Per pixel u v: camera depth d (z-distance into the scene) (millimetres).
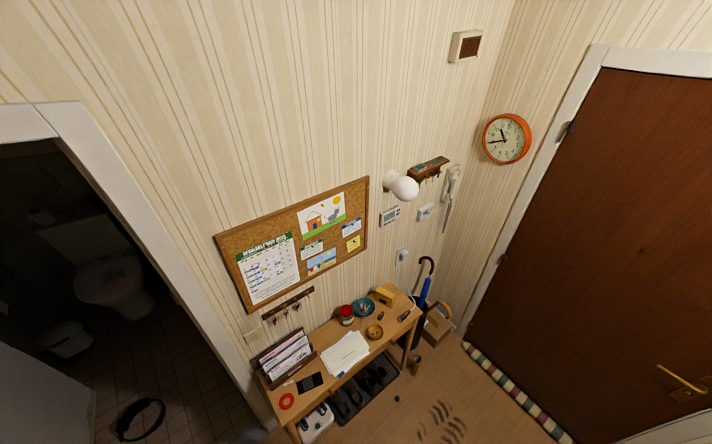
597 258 1379
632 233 1238
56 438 1676
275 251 1098
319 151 996
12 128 556
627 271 1310
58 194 2214
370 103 1027
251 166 867
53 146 1946
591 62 1116
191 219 839
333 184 1121
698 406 1350
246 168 861
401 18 930
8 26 513
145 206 737
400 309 1728
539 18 1196
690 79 979
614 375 1562
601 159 1214
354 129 1043
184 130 712
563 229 1443
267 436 1924
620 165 1177
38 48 536
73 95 581
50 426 1668
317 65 834
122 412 2022
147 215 751
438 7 1001
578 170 1291
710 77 946
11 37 519
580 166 1279
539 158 1384
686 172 1059
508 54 1327
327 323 1640
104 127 626
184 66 651
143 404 1990
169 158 724
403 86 1085
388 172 1289
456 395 2147
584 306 1523
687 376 1325
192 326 2466
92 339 2339
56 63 552
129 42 586
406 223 1652
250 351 1352
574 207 1364
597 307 1475
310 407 1405
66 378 1899
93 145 622
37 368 1736
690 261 1148
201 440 1908
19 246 2260
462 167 1725
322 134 967
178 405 2045
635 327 1384
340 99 940
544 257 1582
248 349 1334
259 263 1079
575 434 1938
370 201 1328
